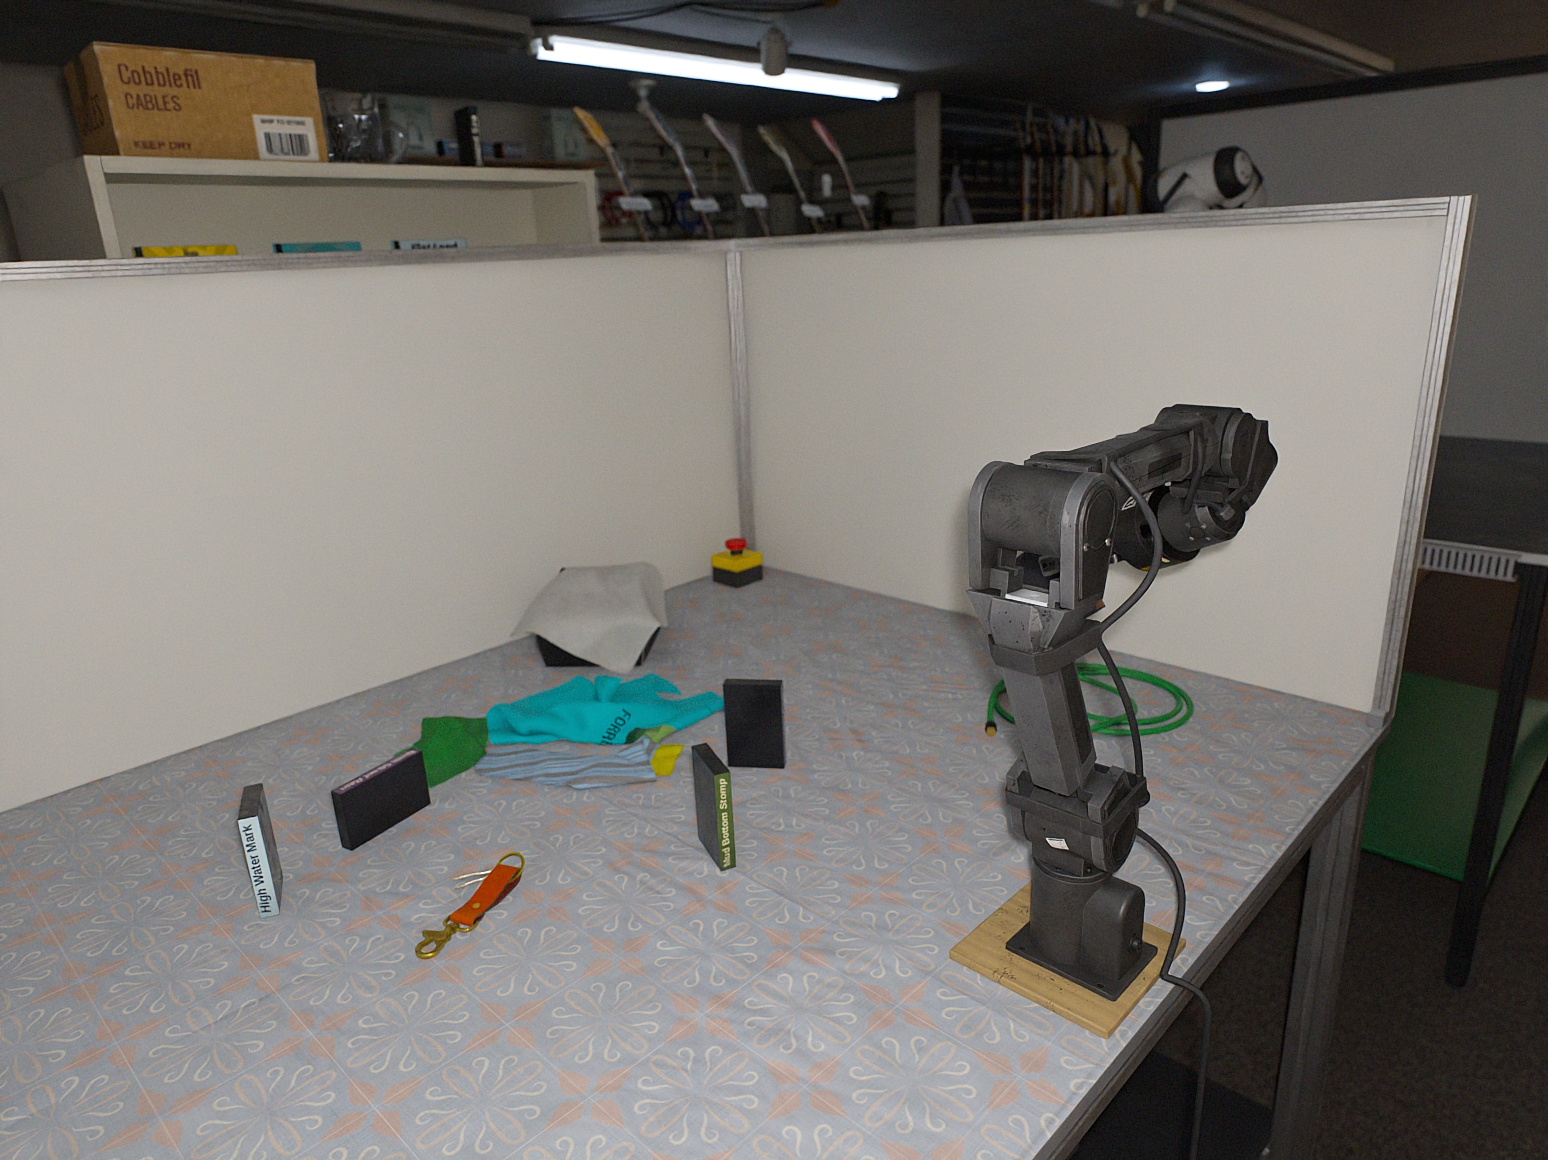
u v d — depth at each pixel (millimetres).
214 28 2996
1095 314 1395
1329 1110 1780
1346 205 1139
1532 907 2281
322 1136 721
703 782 1014
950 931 906
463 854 1060
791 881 989
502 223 1890
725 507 1946
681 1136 708
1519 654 1840
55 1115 750
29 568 1163
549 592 1572
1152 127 3083
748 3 2932
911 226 5794
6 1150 721
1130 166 5991
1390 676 1230
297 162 1451
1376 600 1238
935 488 1658
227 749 1320
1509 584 4308
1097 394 1422
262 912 966
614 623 1493
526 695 1444
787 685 1437
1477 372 2704
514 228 1910
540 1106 738
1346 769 1147
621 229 5201
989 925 897
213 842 1104
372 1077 772
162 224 1489
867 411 1717
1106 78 4695
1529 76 2480
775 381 1848
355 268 1363
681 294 1772
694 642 1613
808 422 1817
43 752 1206
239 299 1268
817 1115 720
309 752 1301
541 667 1541
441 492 1514
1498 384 2678
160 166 1329
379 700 1449
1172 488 903
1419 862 2078
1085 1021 784
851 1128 708
